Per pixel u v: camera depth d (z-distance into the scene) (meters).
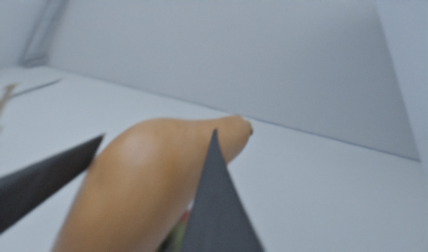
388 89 0.227
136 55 0.388
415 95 0.054
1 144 0.196
